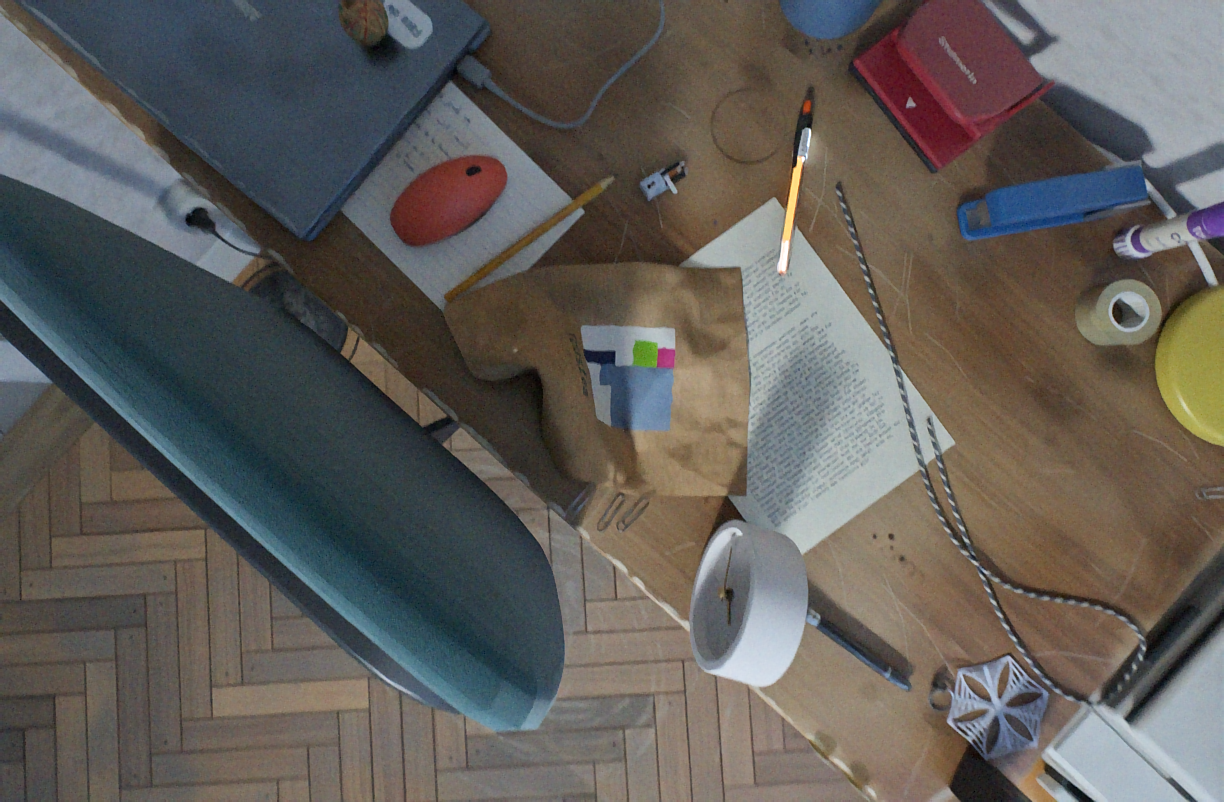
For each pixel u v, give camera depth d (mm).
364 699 1176
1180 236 407
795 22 455
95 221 309
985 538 449
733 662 356
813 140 460
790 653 352
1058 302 455
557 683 285
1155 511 449
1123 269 455
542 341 415
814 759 1166
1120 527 449
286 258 460
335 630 252
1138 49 404
